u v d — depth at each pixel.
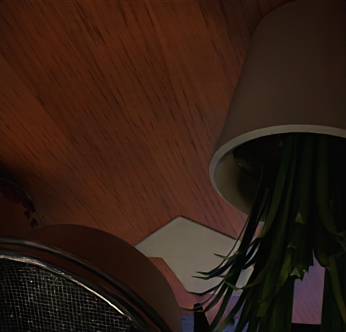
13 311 0.338
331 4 0.221
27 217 0.388
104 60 0.283
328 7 0.220
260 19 0.242
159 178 0.367
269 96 0.201
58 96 0.315
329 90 0.195
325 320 0.202
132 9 0.251
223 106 0.296
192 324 3.159
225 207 0.382
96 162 0.366
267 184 0.242
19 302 0.335
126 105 0.310
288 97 0.196
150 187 0.379
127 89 0.299
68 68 0.293
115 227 0.440
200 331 0.242
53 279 0.302
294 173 0.206
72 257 0.238
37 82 0.308
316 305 0.497
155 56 0.274
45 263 0.233
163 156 0.345
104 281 0.234
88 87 0.303
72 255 0.238
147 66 0.281
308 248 0.184
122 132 0.332
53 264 0.233
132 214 0.417
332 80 0.197
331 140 0.207
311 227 0.186
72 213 0.435
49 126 0.342
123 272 0.261
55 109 0.326
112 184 0.385
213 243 0.428
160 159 0.349
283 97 0.197
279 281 0.174
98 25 0.264
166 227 0.421
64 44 0.279
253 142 0.214
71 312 0.306
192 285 0.507
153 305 0.258
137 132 0.330
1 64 0.301
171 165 0.352
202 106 0.299
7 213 0.377
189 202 0.386
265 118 0.195
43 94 0.316
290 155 0.203
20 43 0.284
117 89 0.300
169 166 0.353
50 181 0.399
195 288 0.512
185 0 0.242
